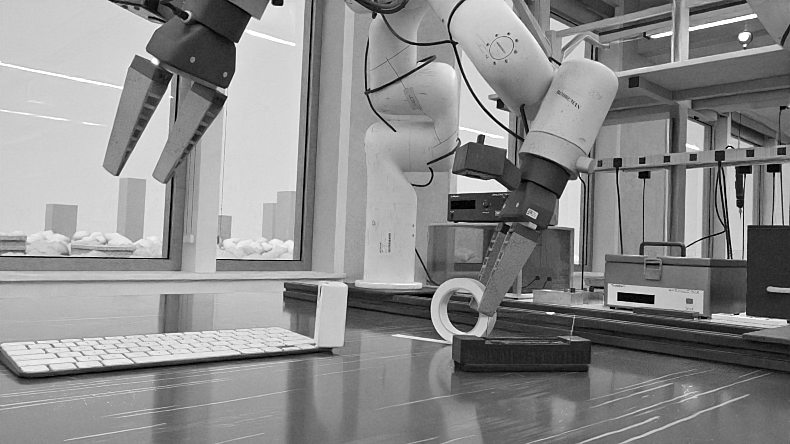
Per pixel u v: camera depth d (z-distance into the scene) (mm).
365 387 521
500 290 736
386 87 1137
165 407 436
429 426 416
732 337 707
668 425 442
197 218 2800
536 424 431
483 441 388
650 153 5753
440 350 723
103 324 822
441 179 3826
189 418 412
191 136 653
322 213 3335
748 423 456
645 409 485
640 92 2358
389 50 1111
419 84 1127
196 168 2833
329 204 3297
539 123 758
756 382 609
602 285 2942
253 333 727
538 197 732
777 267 1612
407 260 1181
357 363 624
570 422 439
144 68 570
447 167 1196
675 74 2242
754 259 1651
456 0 869
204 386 502
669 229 2522
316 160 3398
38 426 382
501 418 443
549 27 4734
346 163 3300
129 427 388
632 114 2778
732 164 2446
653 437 411
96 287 2452
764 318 1534
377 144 1179
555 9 4885
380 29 1106
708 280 1685
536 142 748
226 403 453
